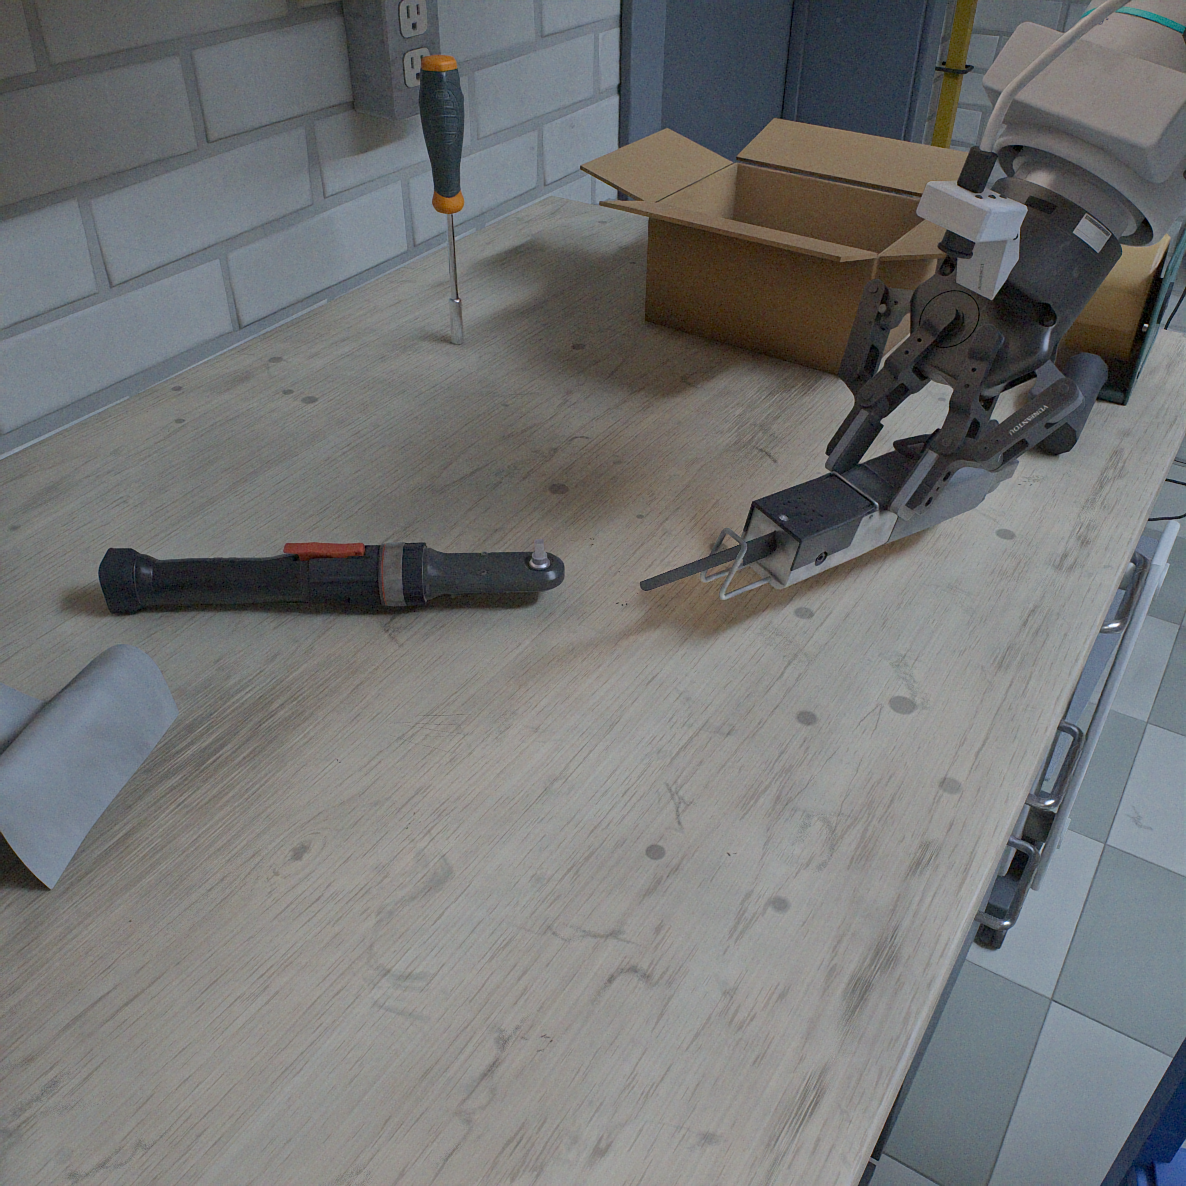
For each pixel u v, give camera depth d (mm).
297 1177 398
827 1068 432
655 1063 433
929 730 580
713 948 475
